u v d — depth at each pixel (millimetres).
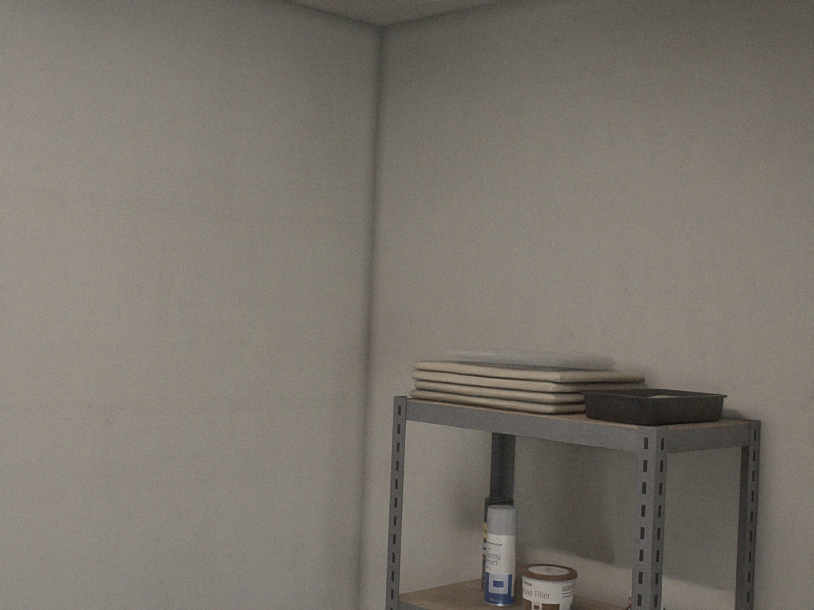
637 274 2475
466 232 2834
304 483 2939
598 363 2542
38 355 2425
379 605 3024
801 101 2217
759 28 2283
